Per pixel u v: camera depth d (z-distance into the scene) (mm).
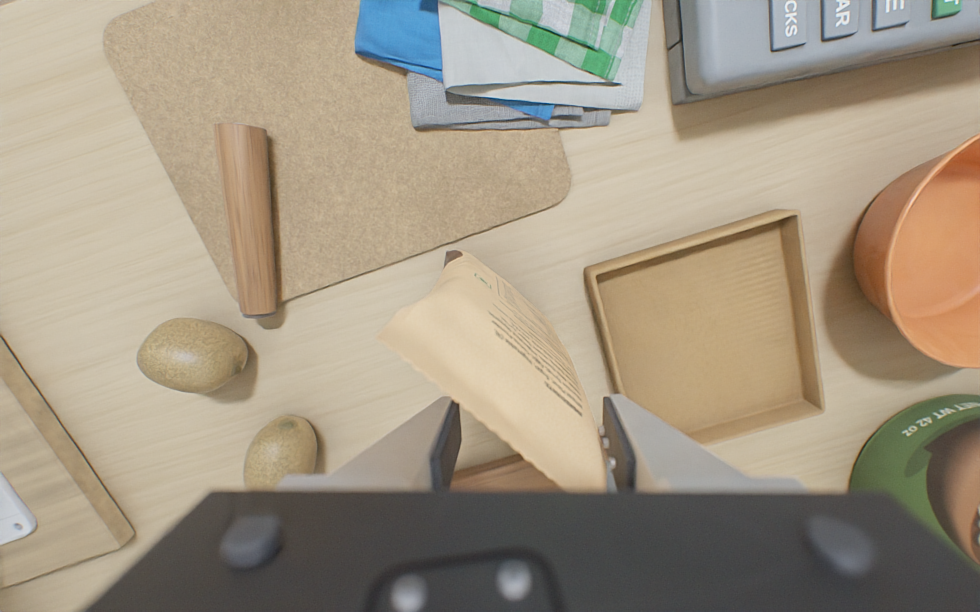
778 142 253
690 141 252
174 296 266
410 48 225
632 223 262
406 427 110
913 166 259
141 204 252
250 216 232
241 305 246
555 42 223
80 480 282
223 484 299
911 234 263
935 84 248
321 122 241
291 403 285
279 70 234
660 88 244
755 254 265
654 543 50
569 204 259
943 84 248
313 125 241
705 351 280
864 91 248
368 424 291
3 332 268
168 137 241
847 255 271
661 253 247
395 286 268
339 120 241
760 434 301
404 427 110
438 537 52
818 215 264
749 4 198
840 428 301
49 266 259
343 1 227
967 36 209
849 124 252
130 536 300
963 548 236
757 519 53
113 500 299
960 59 245
